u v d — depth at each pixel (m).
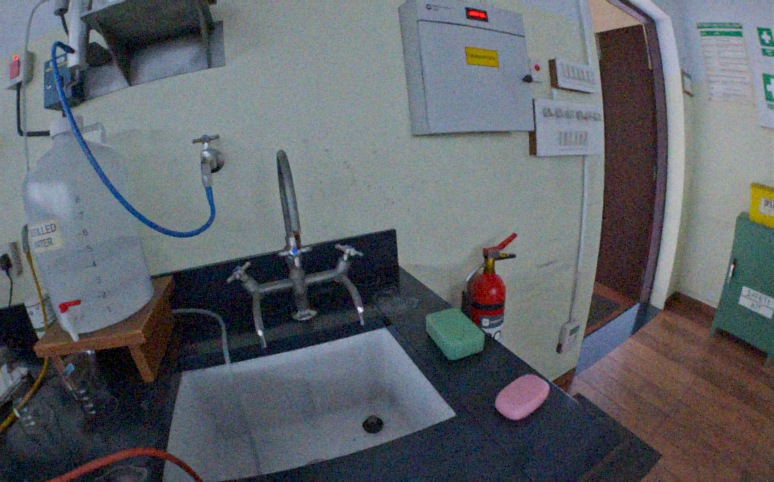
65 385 0.425
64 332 0.417
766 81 0.701
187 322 0.680
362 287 0.793
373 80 0.775
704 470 0.626
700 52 1.194
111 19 0.386
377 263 0.885
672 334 1.541
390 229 0.883
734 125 1.132
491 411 0.378
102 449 0.307
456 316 0.556
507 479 0.275
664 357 1.383
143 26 0.472
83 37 0.396
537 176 1.027
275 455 0.579
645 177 1.787
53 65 0.315
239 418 0.611
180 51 0.601
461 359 0.493
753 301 1.007
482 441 0.334
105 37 0.413
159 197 0.679
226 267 0.756
